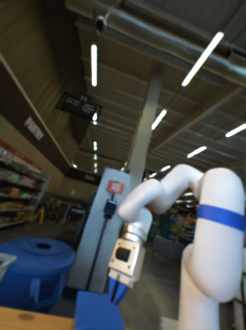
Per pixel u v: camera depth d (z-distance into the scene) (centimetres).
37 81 330.8
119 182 212.4
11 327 29.5
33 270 73.3
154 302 190.5
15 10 227.3
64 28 366.1
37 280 73.2
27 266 74.4
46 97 386.2
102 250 174.7
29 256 80.8
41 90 355.7
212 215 24.9
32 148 389.2
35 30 275.5
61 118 516.3
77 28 424.8
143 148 349.9
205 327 25.0
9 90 254.8
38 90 340.8
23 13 241.7
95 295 31.0
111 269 32.3
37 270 74.1
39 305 69.2
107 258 172.9
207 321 25.3
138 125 380.8
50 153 505.0
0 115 256.1
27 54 275.4
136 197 37.0
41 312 76.1
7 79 243.9
